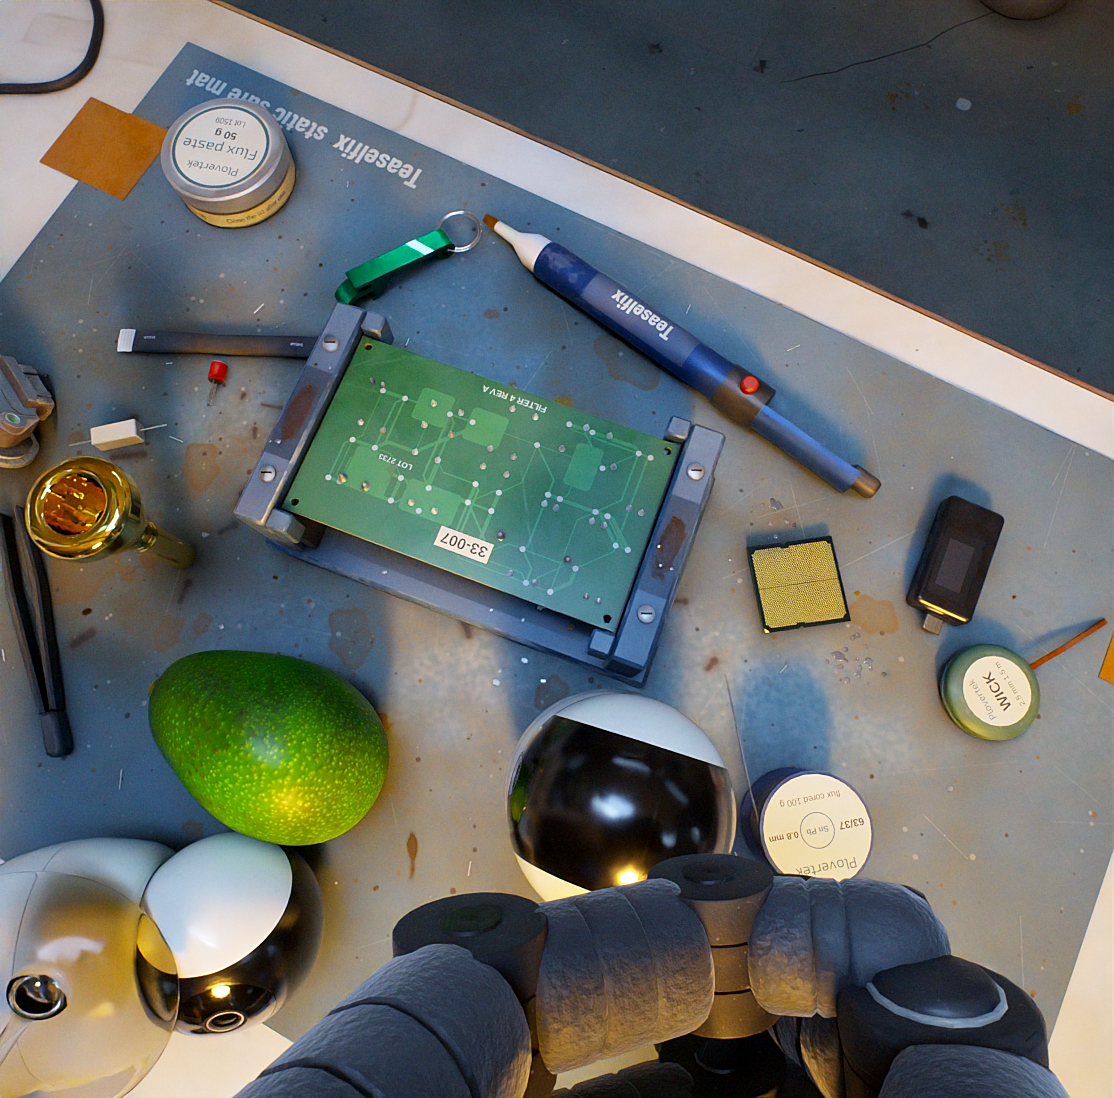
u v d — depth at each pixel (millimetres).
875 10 1415
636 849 197
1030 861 319
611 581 290
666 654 339
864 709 334
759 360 372
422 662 339
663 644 340
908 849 320
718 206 1315
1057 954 311
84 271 384
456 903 118
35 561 343
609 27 1405
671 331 353
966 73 1381
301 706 274
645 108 1363
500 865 319
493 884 317
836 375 370
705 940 114
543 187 397
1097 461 360
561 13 1413
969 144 1345
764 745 330
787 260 387
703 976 111
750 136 1349
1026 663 329
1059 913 314
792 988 112
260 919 258
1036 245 1298
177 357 373
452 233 389
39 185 399
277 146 372
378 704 334
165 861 285
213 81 411
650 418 365
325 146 401
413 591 335
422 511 297
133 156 400
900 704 334
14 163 402
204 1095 301
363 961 310
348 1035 81
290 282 382
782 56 1390
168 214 392
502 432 304
